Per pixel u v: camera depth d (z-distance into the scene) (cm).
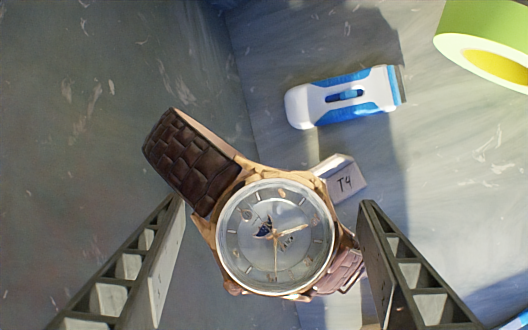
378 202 46.6
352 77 46.6
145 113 35.6
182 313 32.5
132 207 31.2
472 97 43.0
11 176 22.7
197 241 37.0
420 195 44.8
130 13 37.3
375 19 47.5
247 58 53.7
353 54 48.4
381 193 46.5
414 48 45.7
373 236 13.3
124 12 36.5
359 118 47.9
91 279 10.4
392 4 46.8
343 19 49.0
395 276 11.1
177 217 14.3
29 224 22.9
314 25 50.4
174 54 42.1
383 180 46.5
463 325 9.2
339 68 49.0
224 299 37.9
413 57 45.7
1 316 19.4
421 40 45.4
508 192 41.1
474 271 42.1
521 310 39.6
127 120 33.4
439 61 44.5
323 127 49.5
